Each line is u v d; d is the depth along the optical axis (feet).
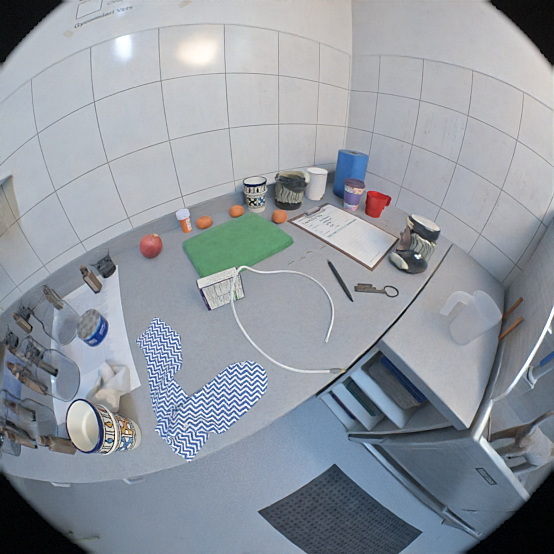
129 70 0.767
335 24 1.140
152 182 1.648
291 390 0.922
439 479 0.633
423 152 1.774
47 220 1.030
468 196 1.509
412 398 1.308
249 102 1.643
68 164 0.945
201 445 0.669
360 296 1.371
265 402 0.875
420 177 1.990
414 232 1.379
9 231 0.654
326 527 1.159
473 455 0.394
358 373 1.790
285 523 1.308
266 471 2.176
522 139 0.536
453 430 0.679
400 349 1.045
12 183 0.512
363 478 1.894
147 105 1.123
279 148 2.239
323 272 1.552
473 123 0.996
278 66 1.449
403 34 0.828
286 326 1.214
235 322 1.233
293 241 1.801
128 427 0.583
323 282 1.476
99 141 1.047
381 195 2.166
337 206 2.399
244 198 2.361
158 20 0.495
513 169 0.824
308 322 1.232
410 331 1.130
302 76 1.656
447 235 1.976
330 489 1.821
